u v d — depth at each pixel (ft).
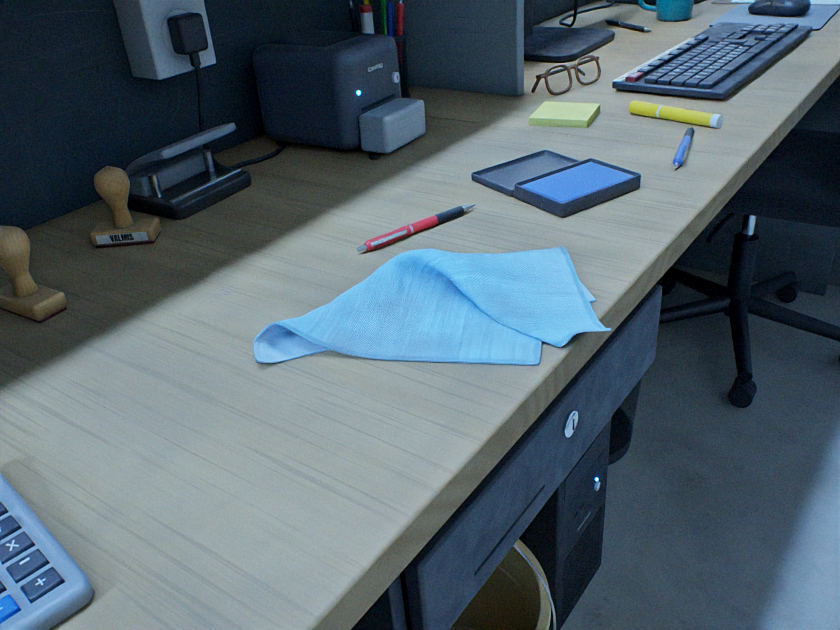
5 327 2.051
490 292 1.905
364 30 3.485
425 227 2.379
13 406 1.728
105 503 1.431
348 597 1.229
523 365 1.717
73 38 2.620
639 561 4.239
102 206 2.787
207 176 2.826
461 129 3.263
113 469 1.514
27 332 2.018
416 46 3.847
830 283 6.651
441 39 3.743
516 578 3.352
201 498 1.424
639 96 3.492
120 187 2.363
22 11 2.463
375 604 1.535
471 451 1.482
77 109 2.695
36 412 1.701
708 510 4.523
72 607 1.205
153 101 2.933
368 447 1.514
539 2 5.128
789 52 3.985
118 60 2.775
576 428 2.000
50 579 1.216
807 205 4.594
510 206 2.504
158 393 1.730
